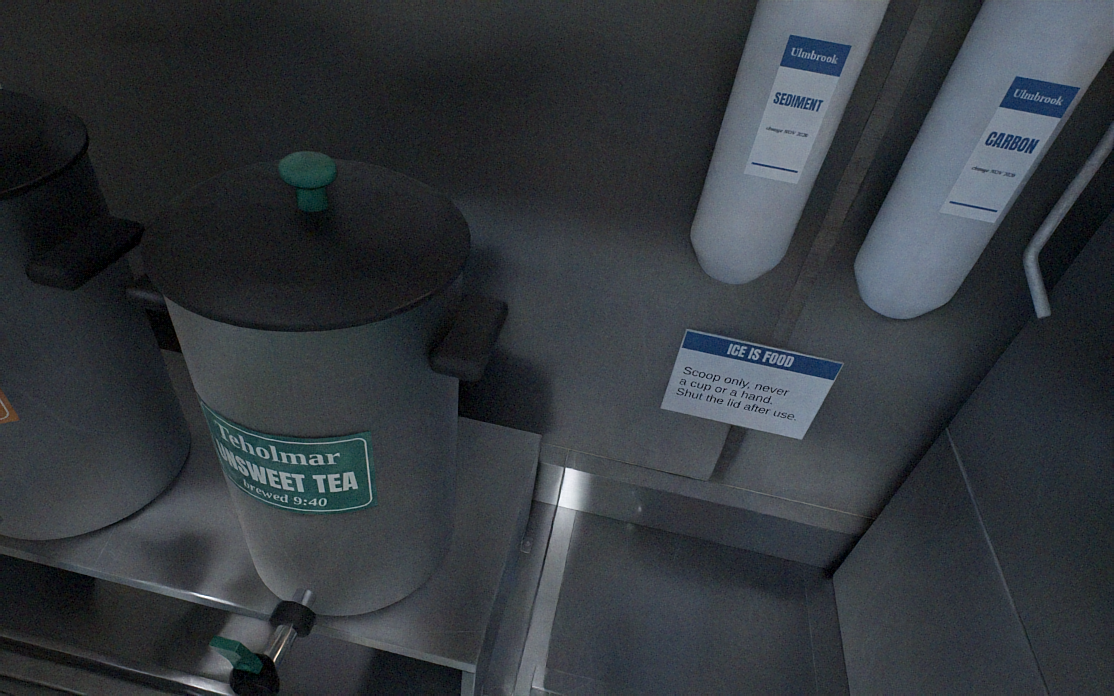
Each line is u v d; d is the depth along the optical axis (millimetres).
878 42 613
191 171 852
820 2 510
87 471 681
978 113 547
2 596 871
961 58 557
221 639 515
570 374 953
